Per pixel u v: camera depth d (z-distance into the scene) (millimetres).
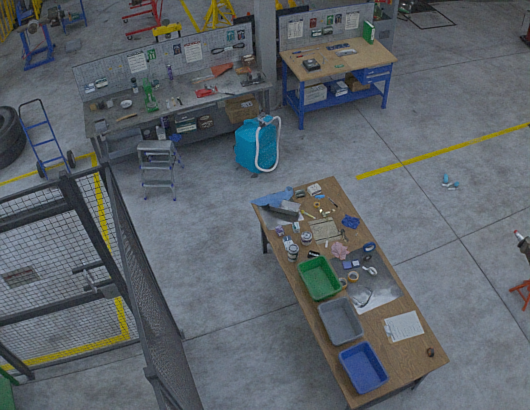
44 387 3932
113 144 5966
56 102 7058
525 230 5195
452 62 7691
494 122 6576
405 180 5771
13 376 3874
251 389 4040
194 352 4288
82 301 3492
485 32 8585
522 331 4304
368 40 6307
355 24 6273
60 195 2623
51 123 6685
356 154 6091
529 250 4316
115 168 5976
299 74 5785
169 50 5507
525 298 4564
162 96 5525
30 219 2632
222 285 4798
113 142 5993
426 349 3431
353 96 6586
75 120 6703
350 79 6581
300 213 4378
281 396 3992
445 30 8518
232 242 5167
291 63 5962
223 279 4847
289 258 3973
